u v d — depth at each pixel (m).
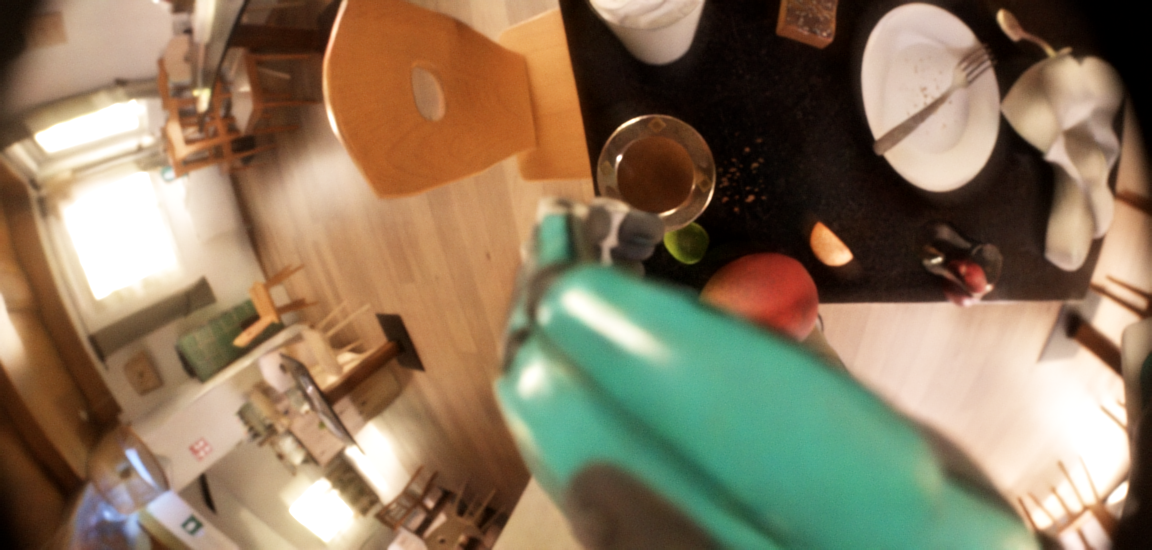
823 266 0.258
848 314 0.853
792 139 0.221
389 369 2.320
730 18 0.191
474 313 1.579
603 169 0.213
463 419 2.186
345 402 1.915
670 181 0.268
